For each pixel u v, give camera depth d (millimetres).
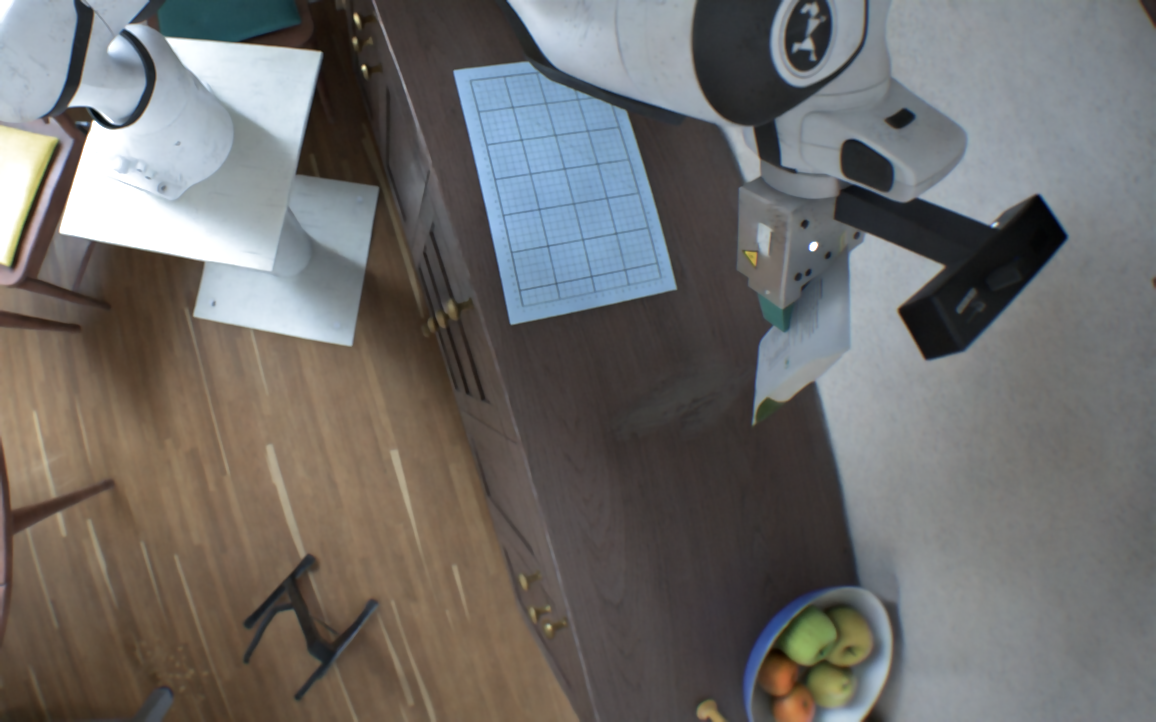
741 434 621
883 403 518
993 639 345
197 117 645
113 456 1416
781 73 176
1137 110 204
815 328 292
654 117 269
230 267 1530
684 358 647
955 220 197
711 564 582
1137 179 212
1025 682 299
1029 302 318
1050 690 271
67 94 429
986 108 328
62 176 1137
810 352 290
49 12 375
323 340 1481
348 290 1513
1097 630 238
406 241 1557
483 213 693
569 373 646
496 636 1294
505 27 758
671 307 662
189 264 1546
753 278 319
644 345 652
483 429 982
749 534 589
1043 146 283
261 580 1338
